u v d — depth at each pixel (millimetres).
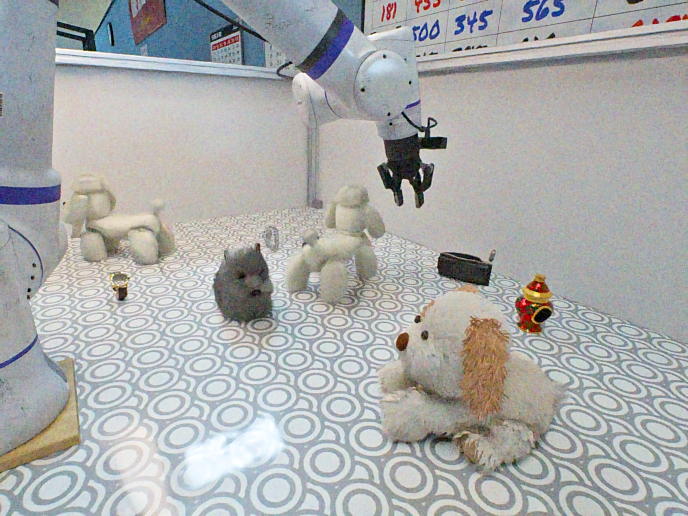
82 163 1388
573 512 462
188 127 1550
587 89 894
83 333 808
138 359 728
